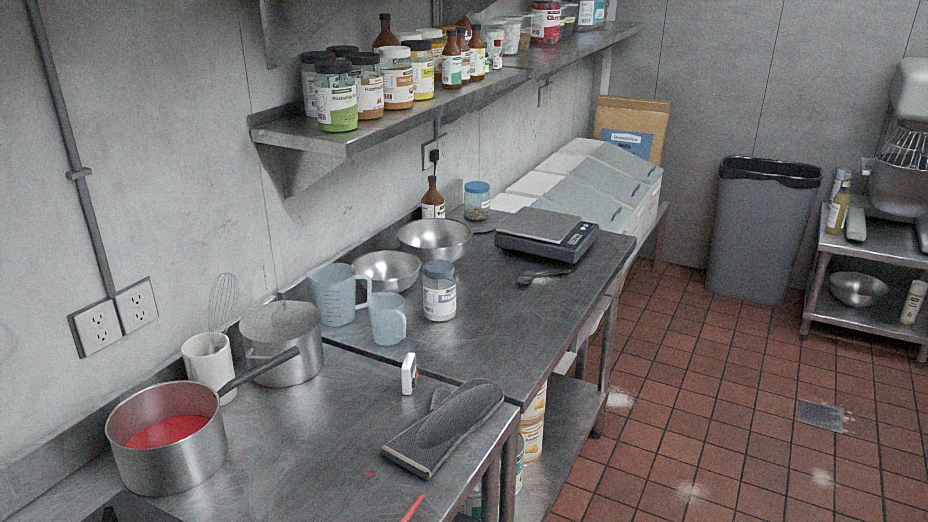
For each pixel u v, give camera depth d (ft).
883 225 10.649
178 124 4.448
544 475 7.066
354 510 3.890
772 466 8.277
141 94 4.153
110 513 3.382
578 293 6.290
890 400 9.474
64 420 4.147
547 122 10.976
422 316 5.898
